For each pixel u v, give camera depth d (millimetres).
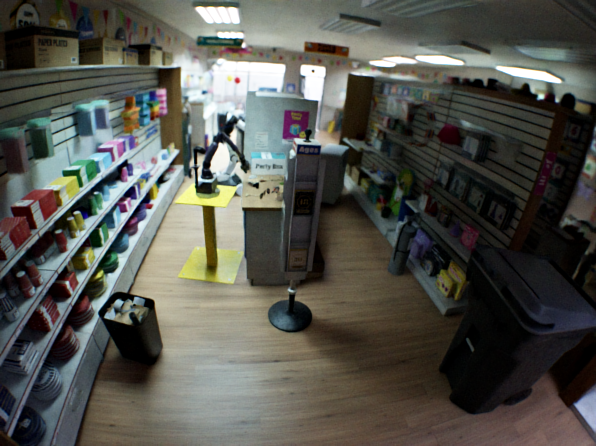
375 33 4405
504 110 2497
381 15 3108
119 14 2522
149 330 1881
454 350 2034
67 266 1736
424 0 2025
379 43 5453
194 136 6643
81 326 1783
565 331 1240
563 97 2603
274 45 8226
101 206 2197
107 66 2018
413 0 2095
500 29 2398
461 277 2783
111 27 2422
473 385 1735
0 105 1142
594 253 2682
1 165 1231
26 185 1501
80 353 1585
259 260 2866
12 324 1044
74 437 1245
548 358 1456
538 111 2091
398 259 3304
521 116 2294
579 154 2742
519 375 1528
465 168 3163
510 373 1507
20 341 1136
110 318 1771
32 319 1297
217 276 3044
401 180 4470
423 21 2982
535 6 1505
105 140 2724
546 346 1373
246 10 3521
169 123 4742
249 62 9792
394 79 4725
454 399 1893
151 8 3095
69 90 1897
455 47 3779
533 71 3652
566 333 1254
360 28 3841
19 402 928
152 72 3985
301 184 1943
